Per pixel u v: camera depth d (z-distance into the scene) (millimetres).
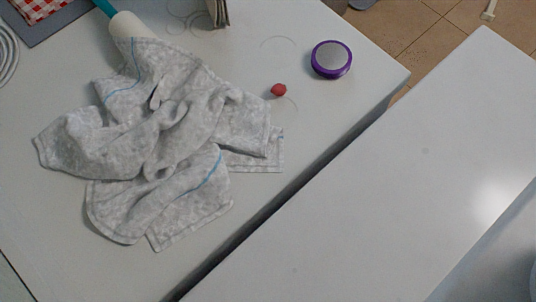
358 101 761
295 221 612
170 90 766
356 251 596
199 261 656
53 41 813
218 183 676
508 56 718
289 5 844
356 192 628
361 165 645
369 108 756
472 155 650
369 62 793
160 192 652
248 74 784
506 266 137
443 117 675
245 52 802
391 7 1999
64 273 643
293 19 831
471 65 712
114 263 655
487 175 638
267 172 708
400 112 679
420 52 1903
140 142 666
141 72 749
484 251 139
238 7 843
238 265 589
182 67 786
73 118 705
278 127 726
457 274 138
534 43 1918
